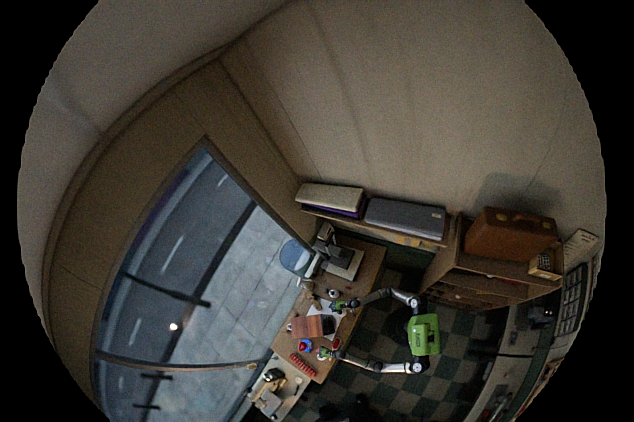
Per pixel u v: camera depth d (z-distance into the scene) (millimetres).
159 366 570
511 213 418
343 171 1042
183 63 373
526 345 443
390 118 601
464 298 1124
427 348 584
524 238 369
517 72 177
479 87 307
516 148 344
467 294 961
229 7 200
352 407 1067
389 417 999
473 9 130
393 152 736
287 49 518
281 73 633
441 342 1381
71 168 166
